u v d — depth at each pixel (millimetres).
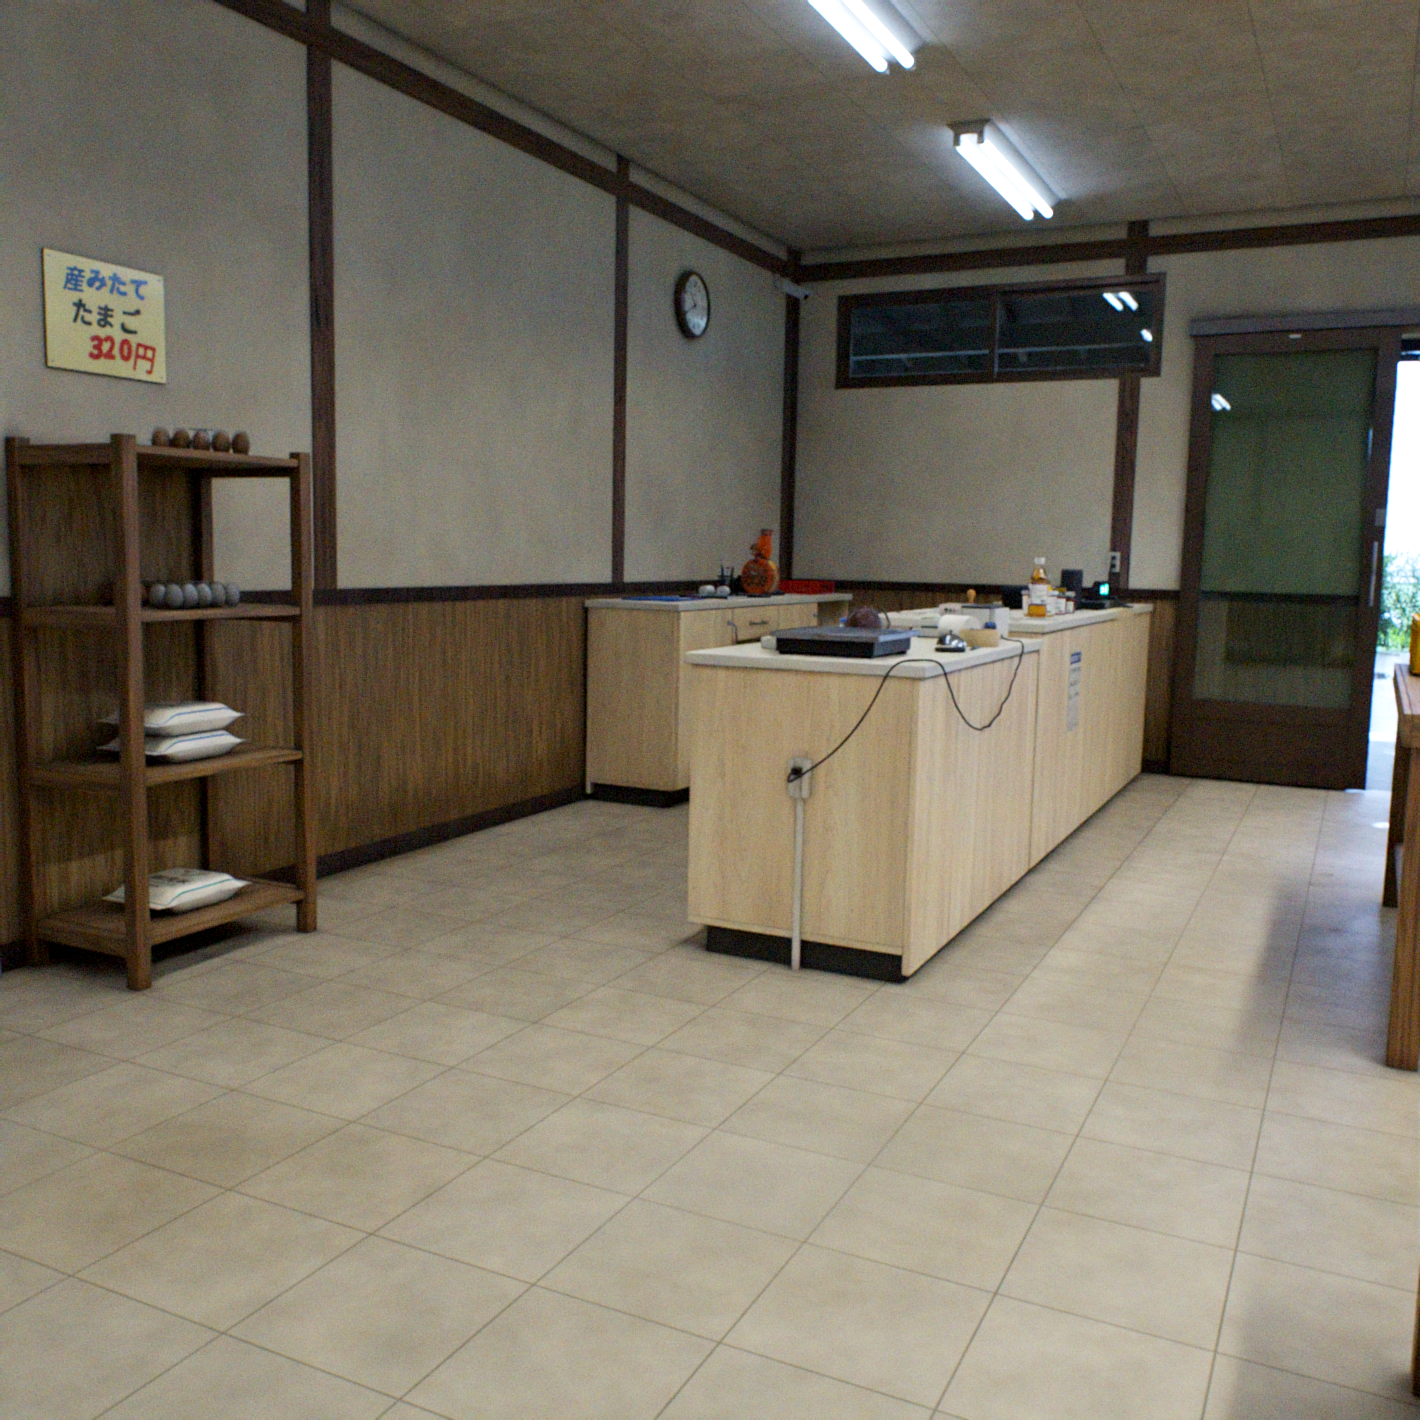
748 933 3499
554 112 5042
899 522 7156
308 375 4060
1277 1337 1839
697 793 3505
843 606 7166
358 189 4198
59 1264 1961
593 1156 2345
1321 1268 2021
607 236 5538
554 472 5306
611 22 4170
